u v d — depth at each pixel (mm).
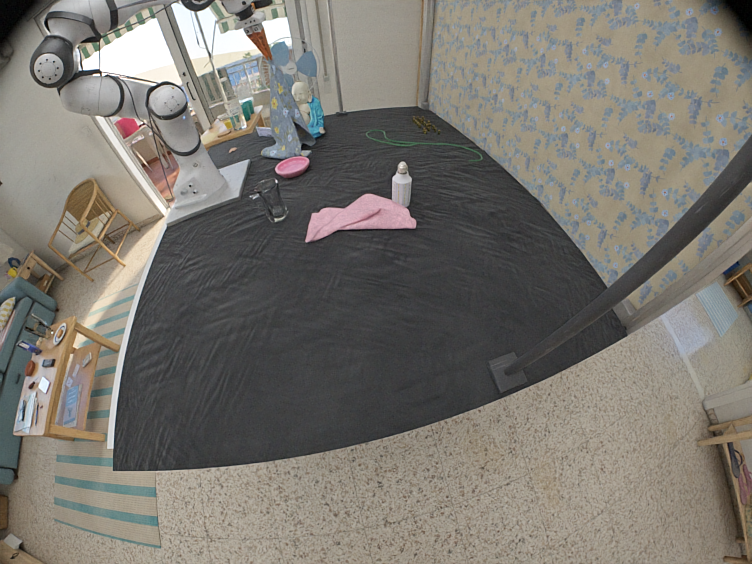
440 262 523
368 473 938
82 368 987
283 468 942
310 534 801
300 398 387
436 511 847
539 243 557
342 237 568
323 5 930
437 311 463
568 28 284
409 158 769
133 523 708
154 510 768
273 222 610
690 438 807
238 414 371
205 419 363
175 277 532
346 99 1605
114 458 305
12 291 910
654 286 359
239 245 573
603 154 385
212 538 749
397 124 958
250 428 360
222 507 831
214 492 862
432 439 1003
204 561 684
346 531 813
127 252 1739
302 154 774
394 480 921
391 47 1281
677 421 880
